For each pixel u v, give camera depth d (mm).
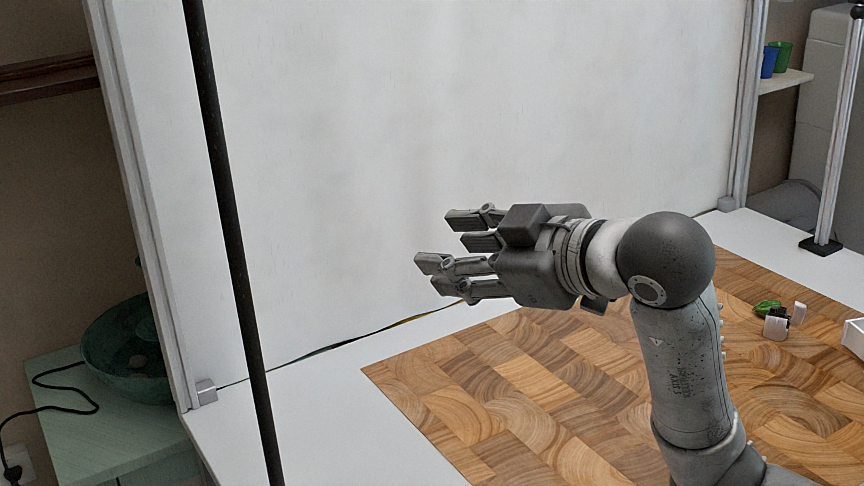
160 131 1124
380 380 1309
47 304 1605
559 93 1473
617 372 1294
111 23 1008
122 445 1363
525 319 1446
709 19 1599
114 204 1605
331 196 1302
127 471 1334
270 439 950
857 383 1233
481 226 794
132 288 1686
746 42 1654
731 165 1776
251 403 1276
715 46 1639
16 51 1419
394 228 1390
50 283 1594
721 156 1765
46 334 1625
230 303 1272
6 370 1608
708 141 1731
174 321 1197
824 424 1155
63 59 1420
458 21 1309
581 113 1515
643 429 1170
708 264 610
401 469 1127
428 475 1114
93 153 1550
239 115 1174
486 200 1468
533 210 695
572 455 1130
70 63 1354
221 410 1264
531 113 1449
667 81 1602
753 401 1211
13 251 1536
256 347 896
